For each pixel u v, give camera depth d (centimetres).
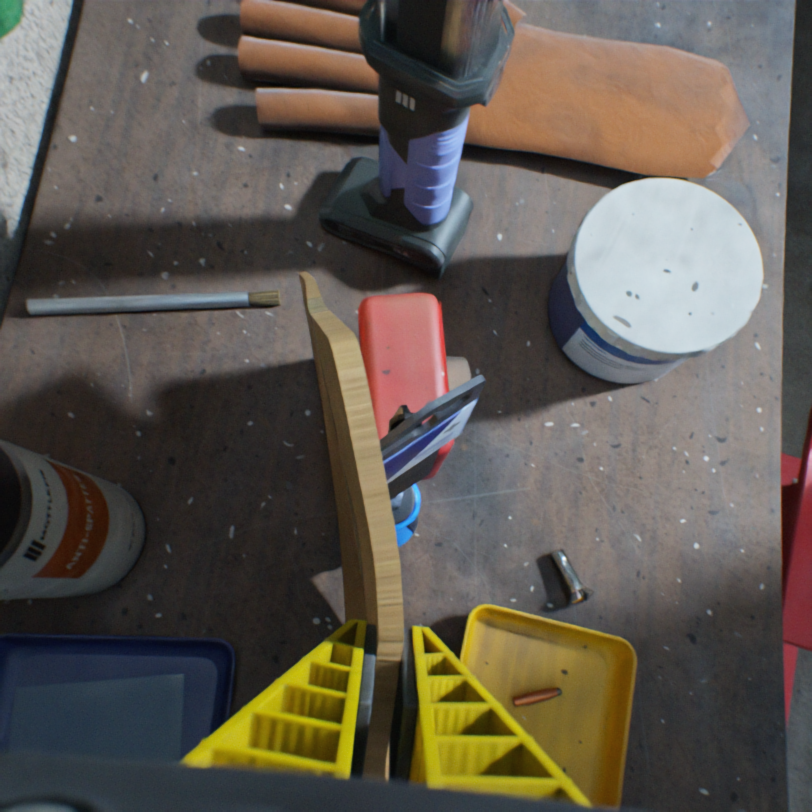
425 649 12.6
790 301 149.9
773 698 43.4
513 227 49.4
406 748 9.8
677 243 41.2
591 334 42.3
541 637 43.0
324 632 42.4
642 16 54.0
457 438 45.7
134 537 40.4
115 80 49.7
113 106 49.3
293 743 8.8
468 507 44.7
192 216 47.9
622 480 45.8
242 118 49.8
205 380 45.4
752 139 52.3
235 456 44.4
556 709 42.2
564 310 44.3
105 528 36.1
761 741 42.8
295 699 9.7
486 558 44.0
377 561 11.1
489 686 42.2
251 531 43.4
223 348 45.9
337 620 42.6
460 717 9.8
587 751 41.8
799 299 150.2
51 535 30.4
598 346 42.8
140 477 43.7
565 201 50.2
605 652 43.0
